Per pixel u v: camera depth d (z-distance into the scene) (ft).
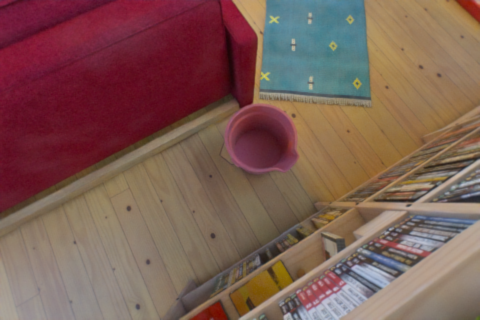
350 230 2.338
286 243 2.700
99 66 1.923
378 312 0.814
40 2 1.840
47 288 3.577
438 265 0.867
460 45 4.708
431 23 4.860
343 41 4.731
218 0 1.999
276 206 3.882
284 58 4.633
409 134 4.205
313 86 4.459
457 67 4.571
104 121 2.608
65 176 3.250
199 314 2.111
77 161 3.064
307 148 4.149
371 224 1.778
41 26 1.912
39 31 1.926
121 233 3.785
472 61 4.605
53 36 1.815
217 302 2.135
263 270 2.238
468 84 4.469
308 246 2.301
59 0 1.869
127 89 2.330
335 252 1.952
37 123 2.116
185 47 2.254
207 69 2.764
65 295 3.550
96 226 3.818
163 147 3.906
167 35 2.014
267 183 3.986
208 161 4.098
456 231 1.157
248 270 2.511
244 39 2.467
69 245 3.742
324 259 2.227
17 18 1.828
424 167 2.485
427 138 4.063
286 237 2.967
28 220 3.659
